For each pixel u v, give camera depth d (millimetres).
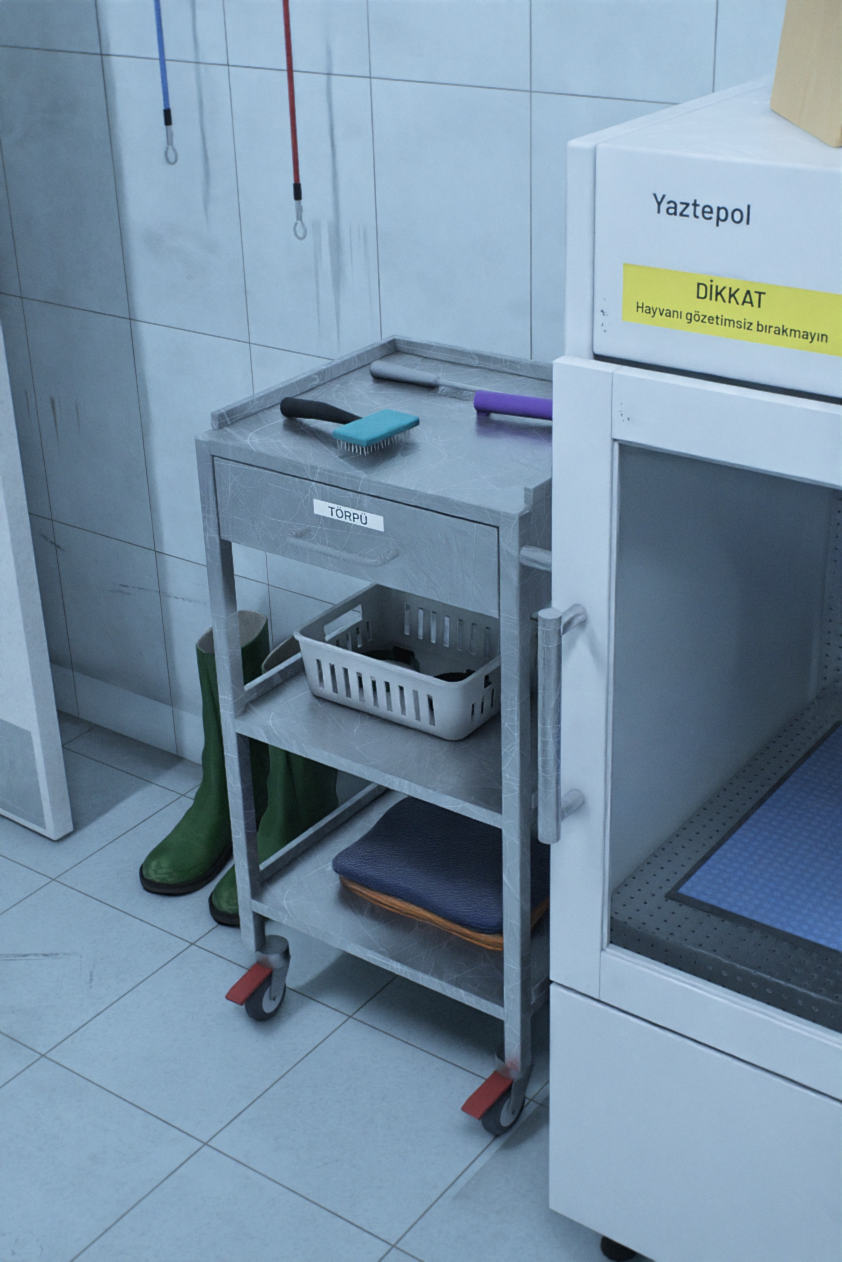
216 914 2588
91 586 3019
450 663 2307
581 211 1441
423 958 2190
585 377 1475
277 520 2009
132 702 3076
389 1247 2022
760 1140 1696
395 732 2150
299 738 2144
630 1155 1817
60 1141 2197
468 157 2210
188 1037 2371
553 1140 1882
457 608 2287
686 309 1416
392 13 2195
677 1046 1715
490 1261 1999
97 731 3144
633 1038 1748
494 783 2035
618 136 1441
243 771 2236
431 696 2226
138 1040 2369
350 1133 2194
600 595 1556
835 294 1333
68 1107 2253
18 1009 2437
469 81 2166
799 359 1373
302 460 1952
